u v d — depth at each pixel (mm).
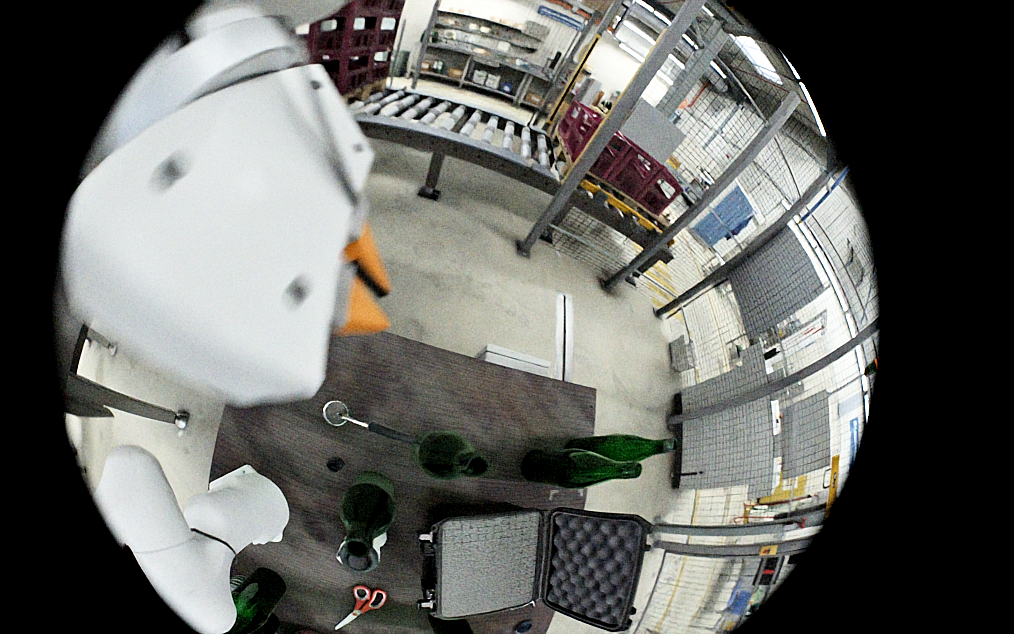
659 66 467
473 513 391
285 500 351
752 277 1033
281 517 313
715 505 1276
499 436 557
